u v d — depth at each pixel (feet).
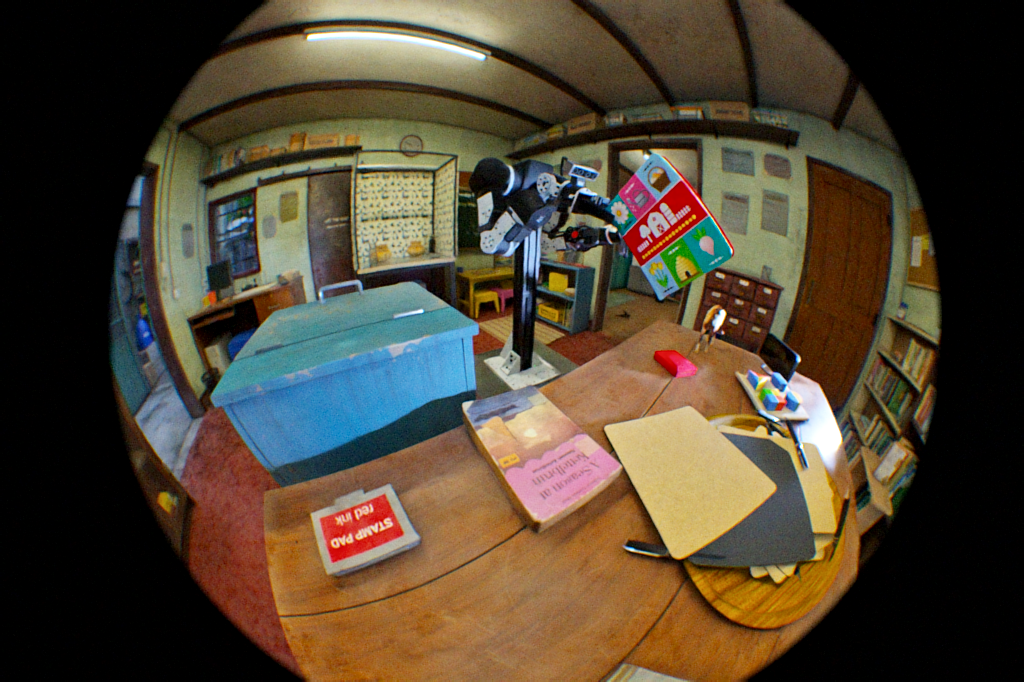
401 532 0.479
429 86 3.939
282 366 0.579
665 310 11.584
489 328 8.126
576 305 7.564
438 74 3.446
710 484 0.589
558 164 7.519
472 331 1.059
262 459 0.477
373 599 0.256
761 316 3.023
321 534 0.359
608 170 6.128
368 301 1.347
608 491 0.726
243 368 0.493
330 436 0.726
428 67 3.053
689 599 0.248
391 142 5.792
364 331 0.923
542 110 5.848
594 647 0.184
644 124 4.212
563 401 1.248
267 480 1.707
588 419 1.115
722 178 3.706
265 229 3.970
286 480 0.566
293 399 0.589
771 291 2.823
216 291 2.744
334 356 0.703
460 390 1.147
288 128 2.988
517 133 7.995
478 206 1.930
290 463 0.586
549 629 0.260
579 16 1.524
